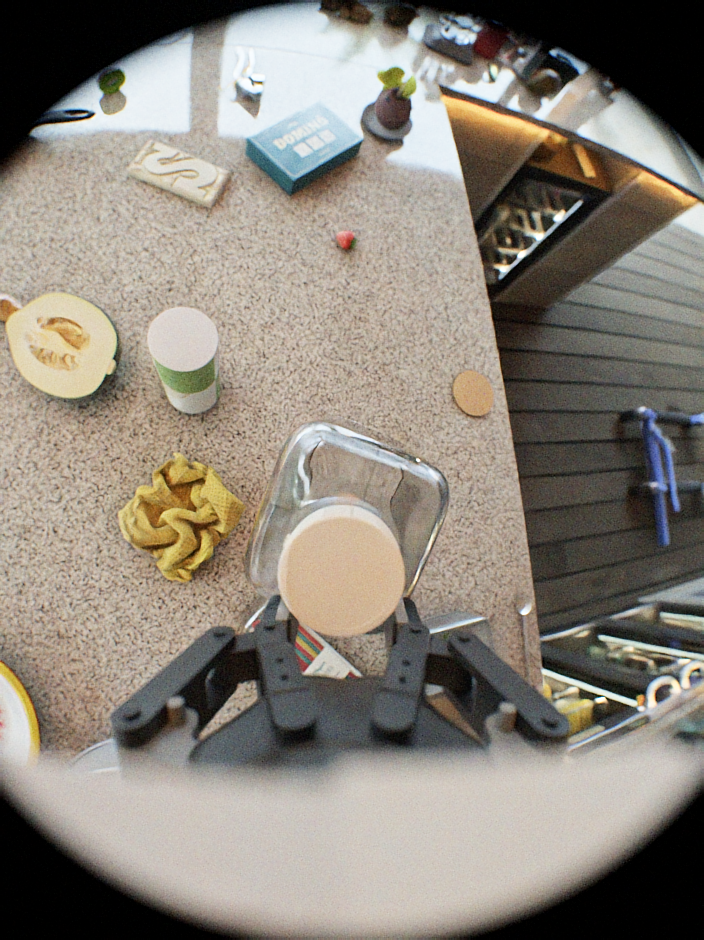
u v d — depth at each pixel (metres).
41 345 0.475
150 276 0.589
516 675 0.134
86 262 0.563
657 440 2.044
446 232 0.770
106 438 0.539
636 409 2.187
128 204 0.594
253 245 0.646
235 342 0.613
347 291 0.684
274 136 0.650
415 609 0.189
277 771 0.069
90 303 0.478
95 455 0.532
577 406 2.044
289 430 0.617
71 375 0.485
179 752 0.106
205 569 0.553
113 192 0.589
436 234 0.762
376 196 0.735
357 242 0.705
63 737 0.466
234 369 0.606
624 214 1.367
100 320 0.483
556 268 1.722
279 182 0.669
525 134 1.031
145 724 0.106
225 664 0.150
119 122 0.608
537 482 1.893
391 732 0.101
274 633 0.156
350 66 0.779
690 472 2.267
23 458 0.503
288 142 0.656
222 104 0.671
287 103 0.713
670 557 2.109
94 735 0.478
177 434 0.568
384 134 0.761
